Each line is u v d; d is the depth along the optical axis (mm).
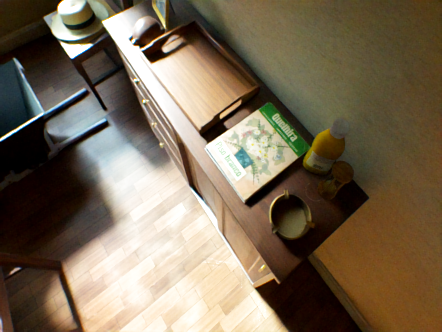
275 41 813
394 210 736
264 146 818
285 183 783
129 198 1608
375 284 1014
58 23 1582
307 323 1331
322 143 674
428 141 553
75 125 1829
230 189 776
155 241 1502
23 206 1588
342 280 1250
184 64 971
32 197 1612
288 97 899
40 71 2036
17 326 1326
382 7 501
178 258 1463
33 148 1562
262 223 734
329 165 737
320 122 821
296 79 817
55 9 2139
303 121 893
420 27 463
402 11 475
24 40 2137
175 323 1332
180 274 1429
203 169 803
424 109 528
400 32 496
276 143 822
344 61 634
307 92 803
